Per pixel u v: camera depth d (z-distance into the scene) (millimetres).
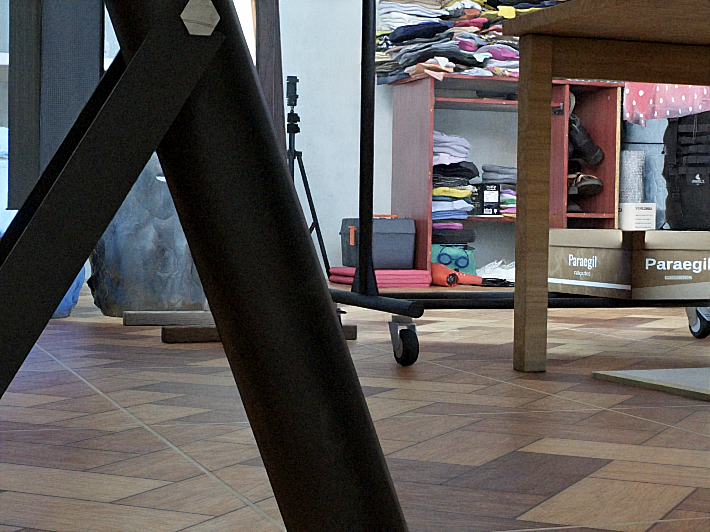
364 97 2371
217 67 173
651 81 2209
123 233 3121
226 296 178
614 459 1367
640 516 1103
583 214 5065
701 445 1462
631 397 1855
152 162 3124
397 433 1513
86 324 2953
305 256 180
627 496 1183
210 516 1079
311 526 183
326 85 5313
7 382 163
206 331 2573
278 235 177
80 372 2052
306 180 5037
